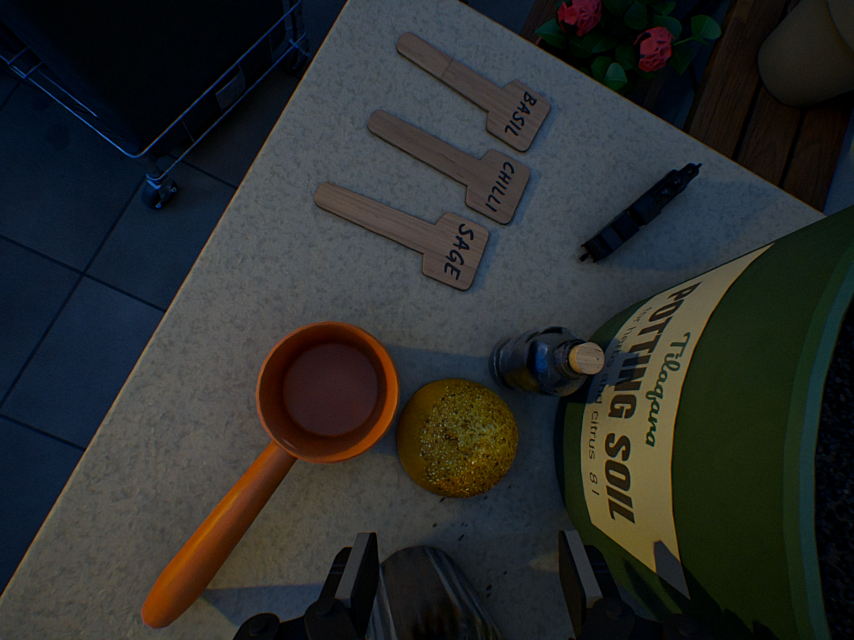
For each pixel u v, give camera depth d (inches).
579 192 14.00
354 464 11.80
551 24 23.84
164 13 29.30
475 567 12.06
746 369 6.41
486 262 13.15
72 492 10.56
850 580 8.77
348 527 11.59
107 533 10.59
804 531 5.04
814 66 20.48
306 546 11.35
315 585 11.29
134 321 42.11
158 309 42.62
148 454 10.94
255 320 11.77
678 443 7.37
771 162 22.47
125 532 10.66
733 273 8.43
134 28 28.27
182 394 11.24
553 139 14.05
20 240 41.15
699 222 14.69
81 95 32.99
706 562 6.64
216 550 9.06
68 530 10.45
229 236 11.90
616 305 13.77
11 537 38.36
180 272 43.37
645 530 8.22
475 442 11.01
